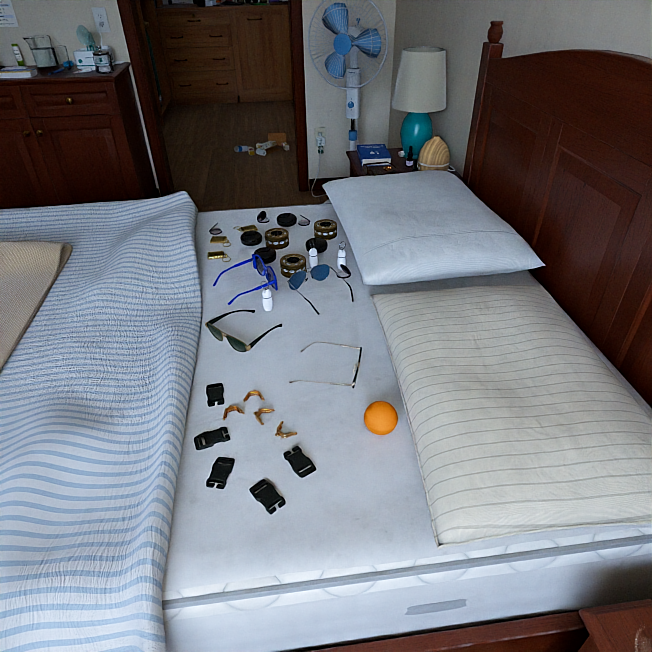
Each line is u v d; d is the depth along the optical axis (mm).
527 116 1402
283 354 1131
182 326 1172
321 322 1228
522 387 892
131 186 2769
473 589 775
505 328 1020
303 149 3181
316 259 1426
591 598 844
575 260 1240
